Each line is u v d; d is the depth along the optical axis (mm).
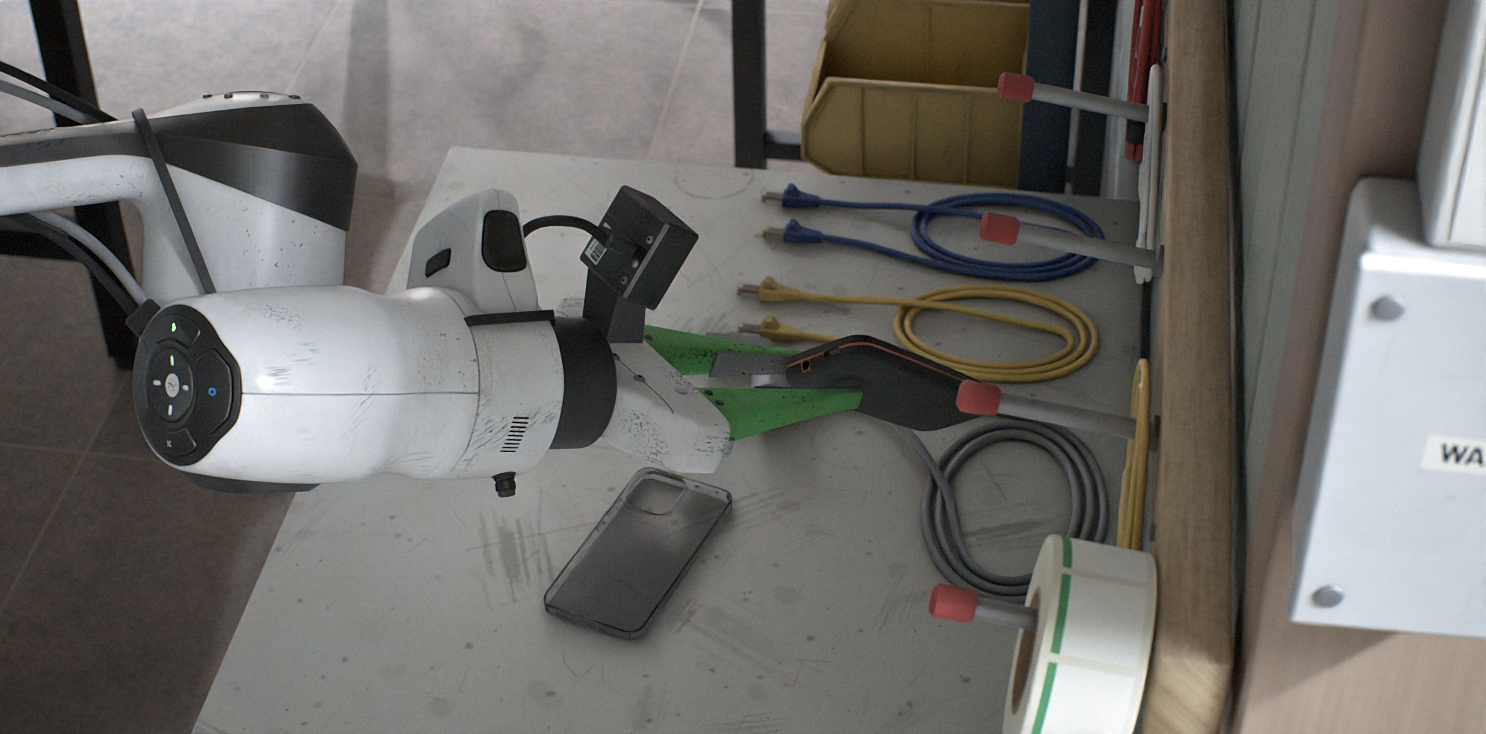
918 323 1749
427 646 1497
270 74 3639
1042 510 1587
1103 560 795
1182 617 781
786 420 1155
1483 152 570
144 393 987
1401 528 641
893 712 1447
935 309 1762
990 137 1964
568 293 1785
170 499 2871
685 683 1469
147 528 2830
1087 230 1828
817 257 1815
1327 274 649
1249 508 818
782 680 1470
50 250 2955
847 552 1559
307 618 1518
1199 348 893
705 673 1476
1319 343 664
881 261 1810
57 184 1032
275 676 1478
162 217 1048
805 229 1828
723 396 1126
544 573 1548
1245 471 847
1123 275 1791
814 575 1543
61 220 1082
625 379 1091
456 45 3692
